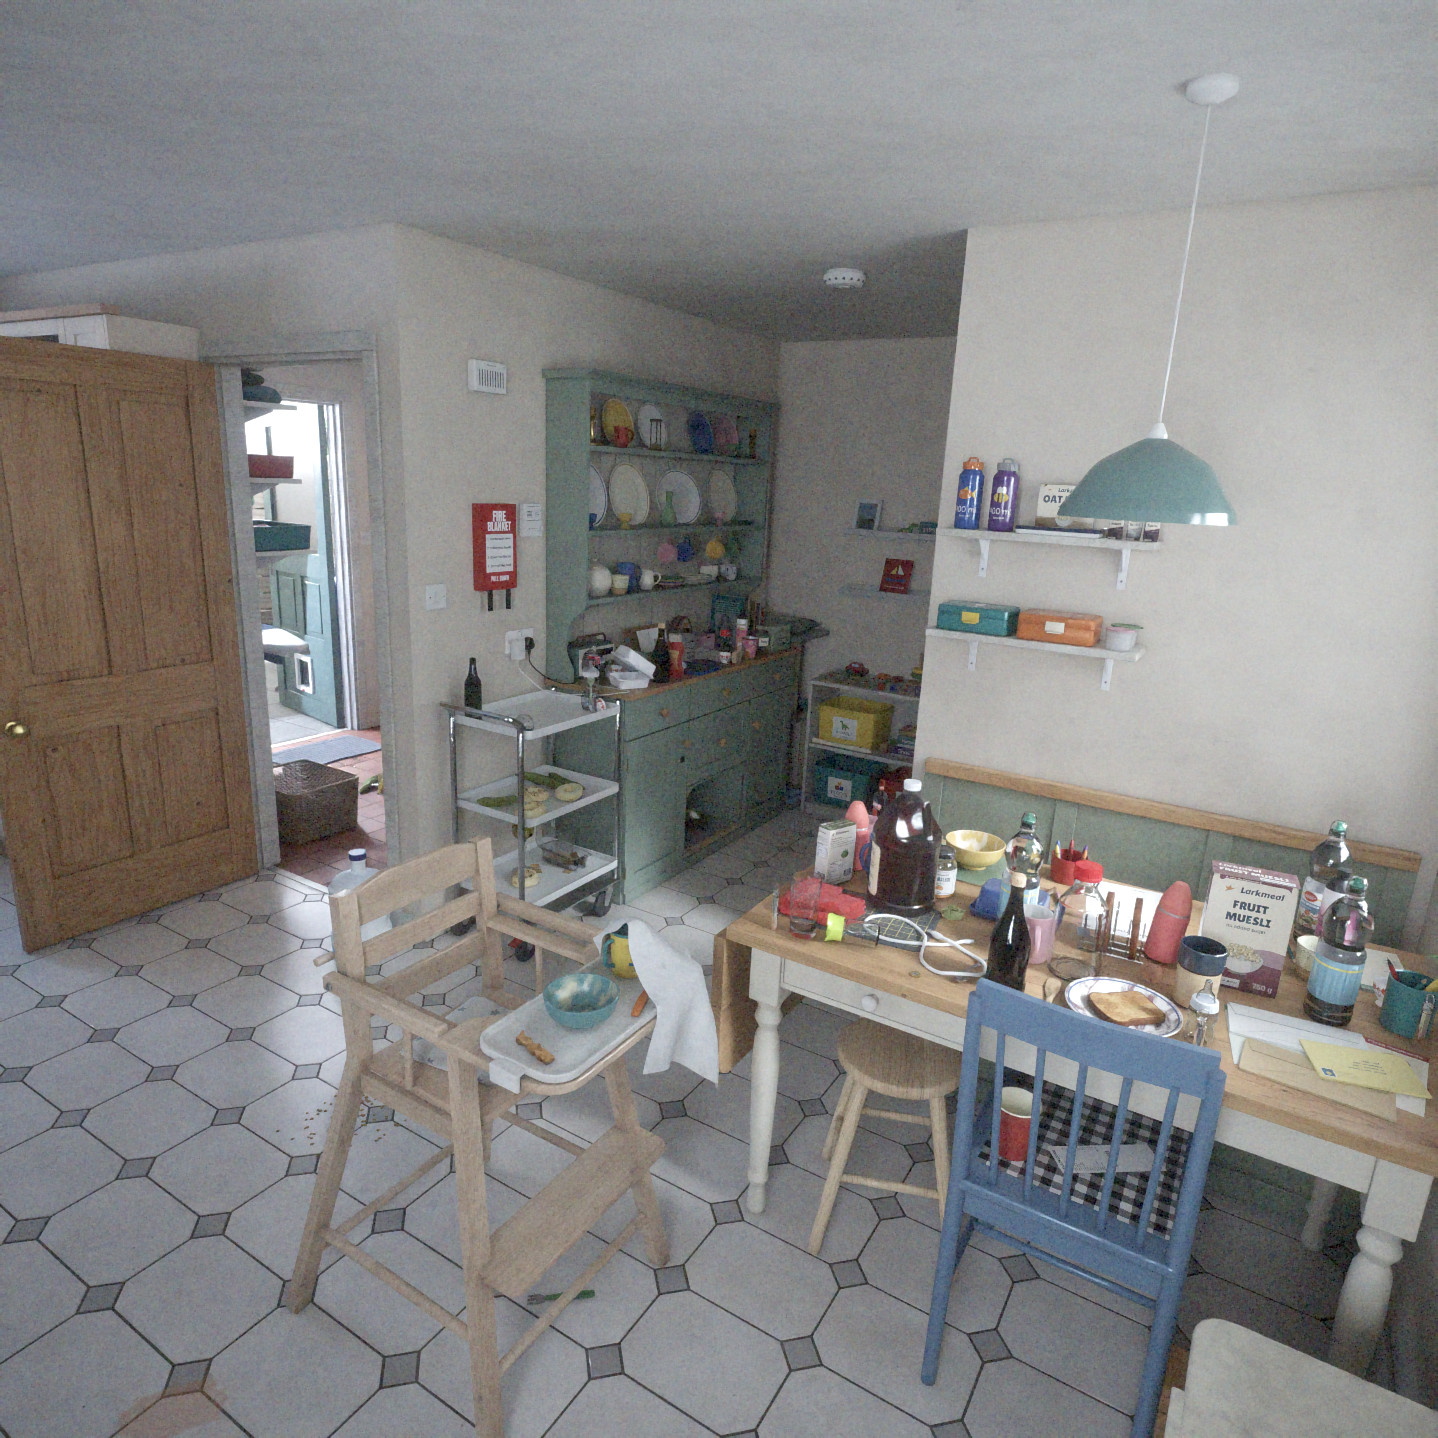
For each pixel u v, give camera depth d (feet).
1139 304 7.761
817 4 4.572
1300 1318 6.518
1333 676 7.557
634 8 4.698
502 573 10.938
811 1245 6.856
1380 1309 4.961
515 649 11.393
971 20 4.654
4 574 9.552
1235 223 7.310
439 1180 7.402
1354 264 6.977
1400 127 5.699
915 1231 7.117
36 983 9.832
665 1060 5.428
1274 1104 4.898
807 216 8.220
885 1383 5.899
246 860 12.451
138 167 7.740
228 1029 9.204
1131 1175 5.699
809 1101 8.553
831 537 15.967
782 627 14.817
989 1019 5.159
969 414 8.653
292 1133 7.830
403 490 9.745
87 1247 6.617
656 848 12.692
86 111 6.509
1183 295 7.586
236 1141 7.708
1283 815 7.942
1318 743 7.704
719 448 14.375
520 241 9.629
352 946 5.572
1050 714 8.802
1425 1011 5.410
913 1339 6.213
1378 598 7.300
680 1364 5.959
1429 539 7.063
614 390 11.322
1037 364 8.263
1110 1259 5.233
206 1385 5.678
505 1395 5.706
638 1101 8.440
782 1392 5.809
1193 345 7.617
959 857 7.611
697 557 14.618
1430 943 7.170
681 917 12.016
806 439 15.856
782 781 15.687
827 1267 6.751
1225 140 6.037
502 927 6.425
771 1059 6.816
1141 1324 6.417
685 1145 7.913
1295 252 7.149
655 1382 5.833
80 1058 8.659
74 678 10.314
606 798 11.992
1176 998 5.816
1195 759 8.218
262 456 12.145
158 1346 5.910
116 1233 6.747
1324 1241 7.212
